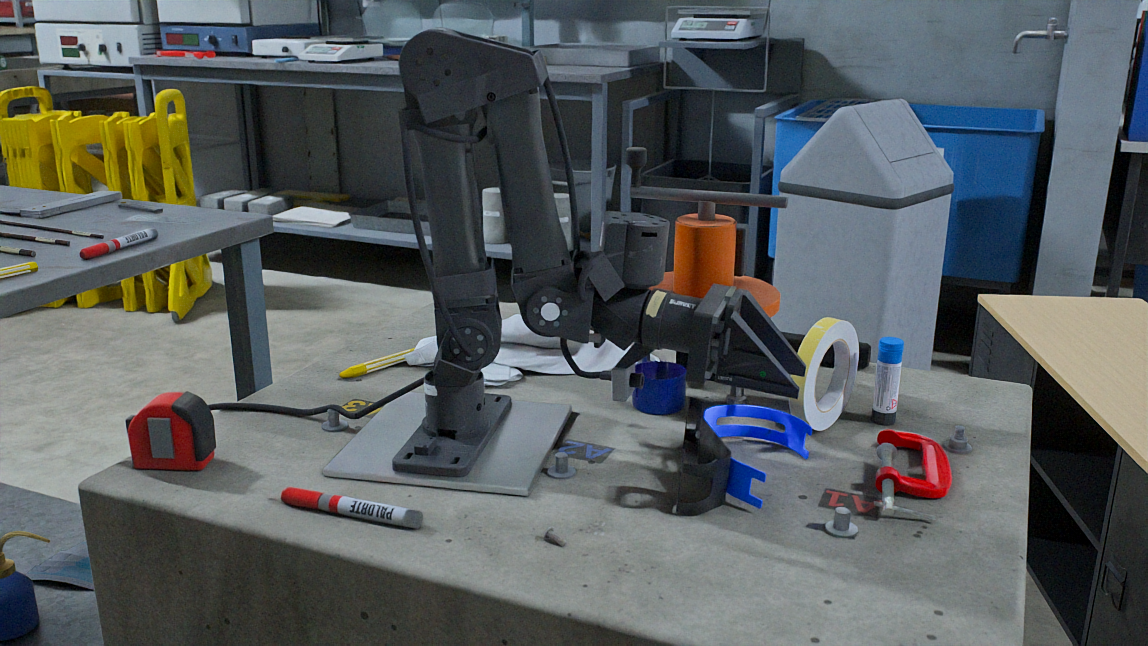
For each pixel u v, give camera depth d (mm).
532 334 1292
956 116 3588
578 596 794
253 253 1647
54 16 4386
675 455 1034
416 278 4236
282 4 4272
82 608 1637
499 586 807
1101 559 1616
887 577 820
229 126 4982
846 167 2744
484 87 908
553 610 782
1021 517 915
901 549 861
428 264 960
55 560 1761
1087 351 1919
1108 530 1593
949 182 2872
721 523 902
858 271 2789
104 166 3803
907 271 2806
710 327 950
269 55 4051
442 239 968
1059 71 3457
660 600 789
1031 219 3626
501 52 900
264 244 4790
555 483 974
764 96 3885
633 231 970
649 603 785
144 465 996
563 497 948
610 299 1005
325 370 1261
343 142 4735
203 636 961
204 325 3641
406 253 4635
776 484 974
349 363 1284
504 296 3992
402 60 898
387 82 3728
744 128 3951
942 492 943
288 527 894
